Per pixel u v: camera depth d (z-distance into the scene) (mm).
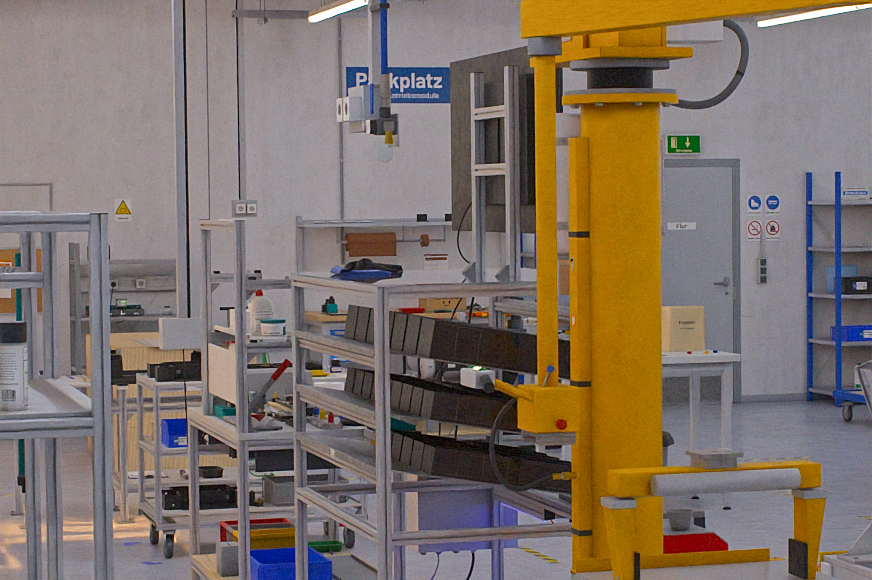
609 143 6638
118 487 12810
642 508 6688
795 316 19517
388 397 7130
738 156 19310
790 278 19490
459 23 18573
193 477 9965
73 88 17718
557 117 6857
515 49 7806
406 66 18462
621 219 6640
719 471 5808
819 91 19496
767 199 19396
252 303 9027
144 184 17904
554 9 6344
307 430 8919
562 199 6858
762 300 19425
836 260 18925
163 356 14790
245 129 18112
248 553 8863
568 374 7354
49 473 5898
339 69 18284
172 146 17954
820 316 19583
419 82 18494
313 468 8986
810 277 19467
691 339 13168
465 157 8308
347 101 6835
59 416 4945
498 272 7683
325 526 12100
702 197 19230
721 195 19278
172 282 17937
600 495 6704
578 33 6303
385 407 7129
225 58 18044
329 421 8980
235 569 9401
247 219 18145
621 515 5743
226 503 11617
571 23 6281
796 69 19428
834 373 19641
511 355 7297
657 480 5709
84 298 17807
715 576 5969
